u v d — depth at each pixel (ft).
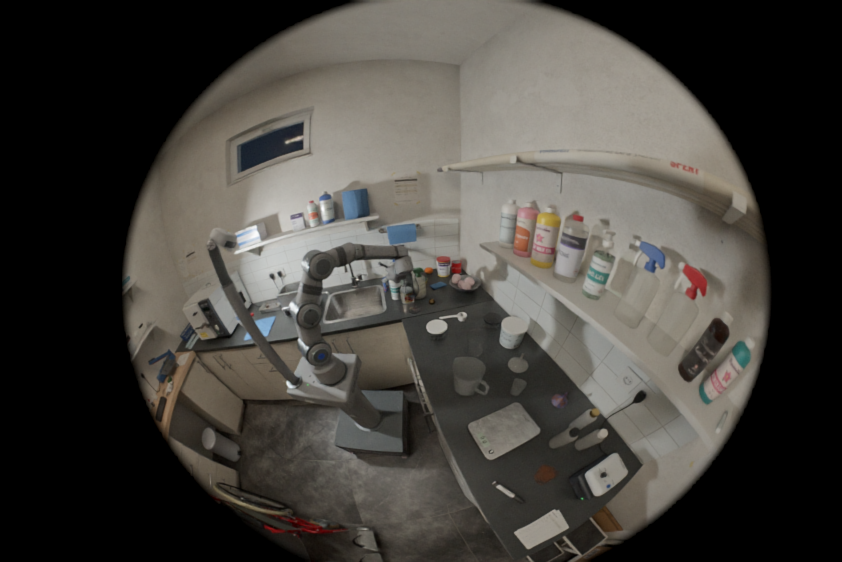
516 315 3.551
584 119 1.164
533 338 3.128
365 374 4.291
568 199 1.931
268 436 2.818
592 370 1.960
